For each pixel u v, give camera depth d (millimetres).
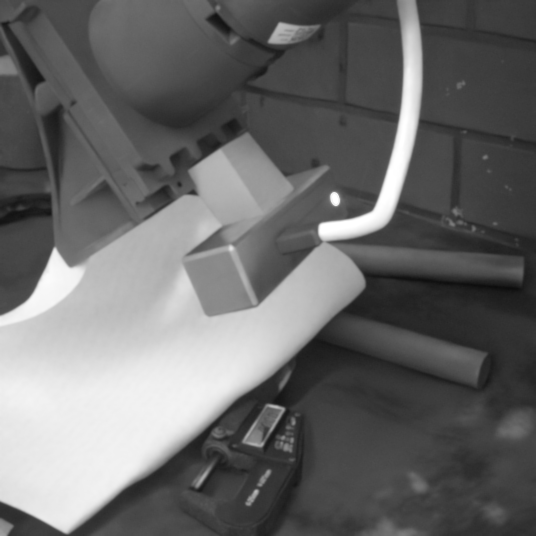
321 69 727
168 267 489
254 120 800
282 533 401
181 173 334
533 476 431
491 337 545
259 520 389
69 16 313
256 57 300
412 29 304
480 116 646
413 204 717
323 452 452
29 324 483
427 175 697
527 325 557
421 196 709
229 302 312
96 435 431
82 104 313
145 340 482
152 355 475
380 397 493
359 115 719
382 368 518
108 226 374
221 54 296
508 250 652
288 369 498
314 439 461
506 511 410
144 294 489
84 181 368
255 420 444
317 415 479
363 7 677
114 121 310
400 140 304
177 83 308
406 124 304
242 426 444
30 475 414
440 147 679
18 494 403
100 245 375
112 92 314
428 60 657
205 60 298
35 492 402
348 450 452
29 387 476
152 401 442
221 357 454
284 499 411
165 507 419
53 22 305
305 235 316
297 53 737
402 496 421
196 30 290
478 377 486
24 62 338
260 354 456
